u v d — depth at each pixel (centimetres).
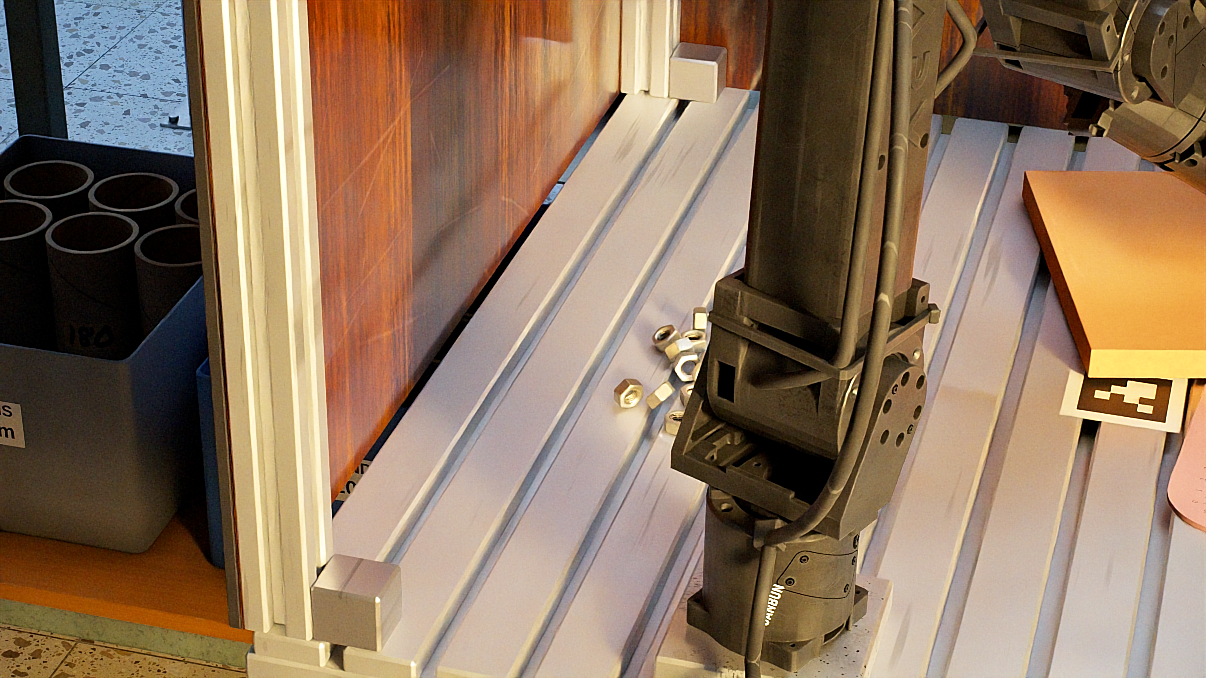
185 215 235.6
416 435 113.2
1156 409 116.2
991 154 140.9
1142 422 115.1
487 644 99.2
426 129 113.1
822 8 86.2
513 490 109.3
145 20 371.0
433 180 115.2
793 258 90.6
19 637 234.9
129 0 378.0
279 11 86.0
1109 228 128.6
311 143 90.9
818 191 88.9
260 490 96.3
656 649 99.1
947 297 125.8
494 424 114.1
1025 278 127.6
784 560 93.5
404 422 114.2
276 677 100.5
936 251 130.2
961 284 129.5
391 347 112.9
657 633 100.1
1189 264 125.2
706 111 145.6
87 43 362.9
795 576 93.9
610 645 99.3
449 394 116.4
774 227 90.7
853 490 91.7
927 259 129.3
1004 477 110.8
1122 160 140.5
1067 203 131.2
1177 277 123.9
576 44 136.4
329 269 103.3
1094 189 132.7
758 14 145.9
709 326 125.1
